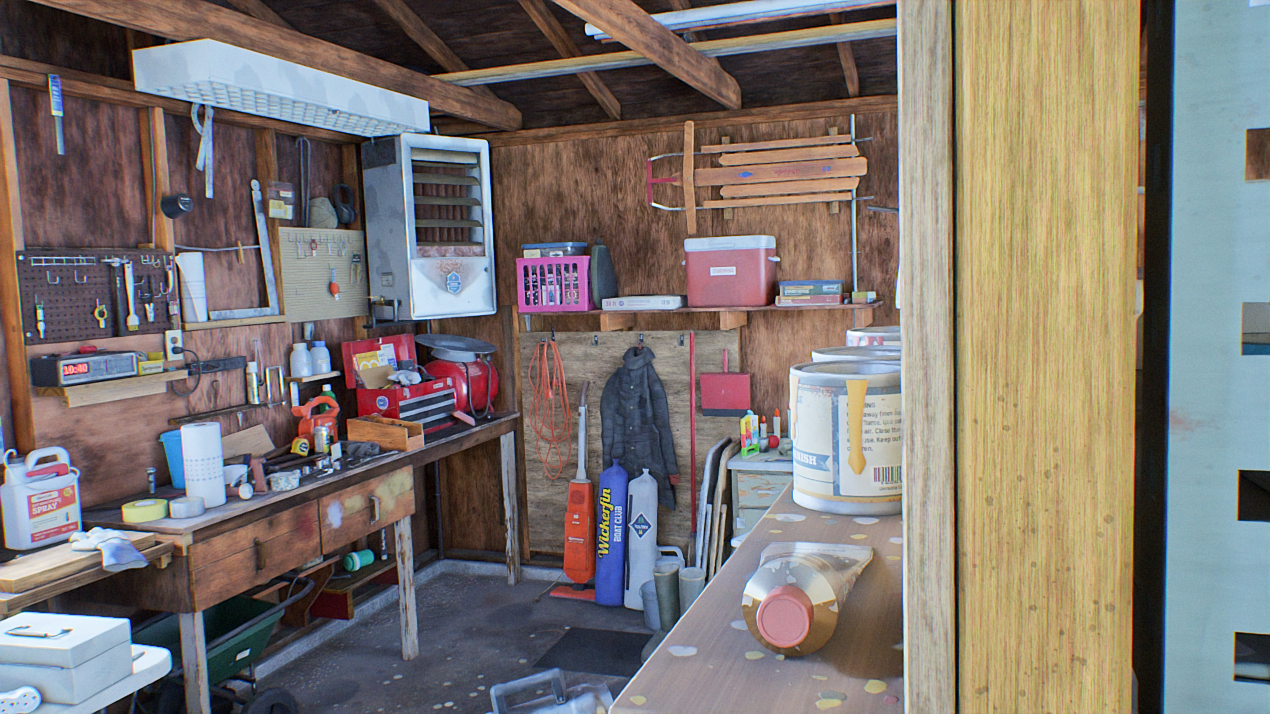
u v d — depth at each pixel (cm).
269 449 396.6
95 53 336.7
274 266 414.3
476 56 443.9
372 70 375.2
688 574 406.6
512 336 506.1
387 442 406.5
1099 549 21.2
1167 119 21.3
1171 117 20.9
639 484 456.0
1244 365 20.6
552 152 486.1
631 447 469.7
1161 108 21.9
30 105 313.3
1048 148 20.7
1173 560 21.5
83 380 306.4
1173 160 20.7
